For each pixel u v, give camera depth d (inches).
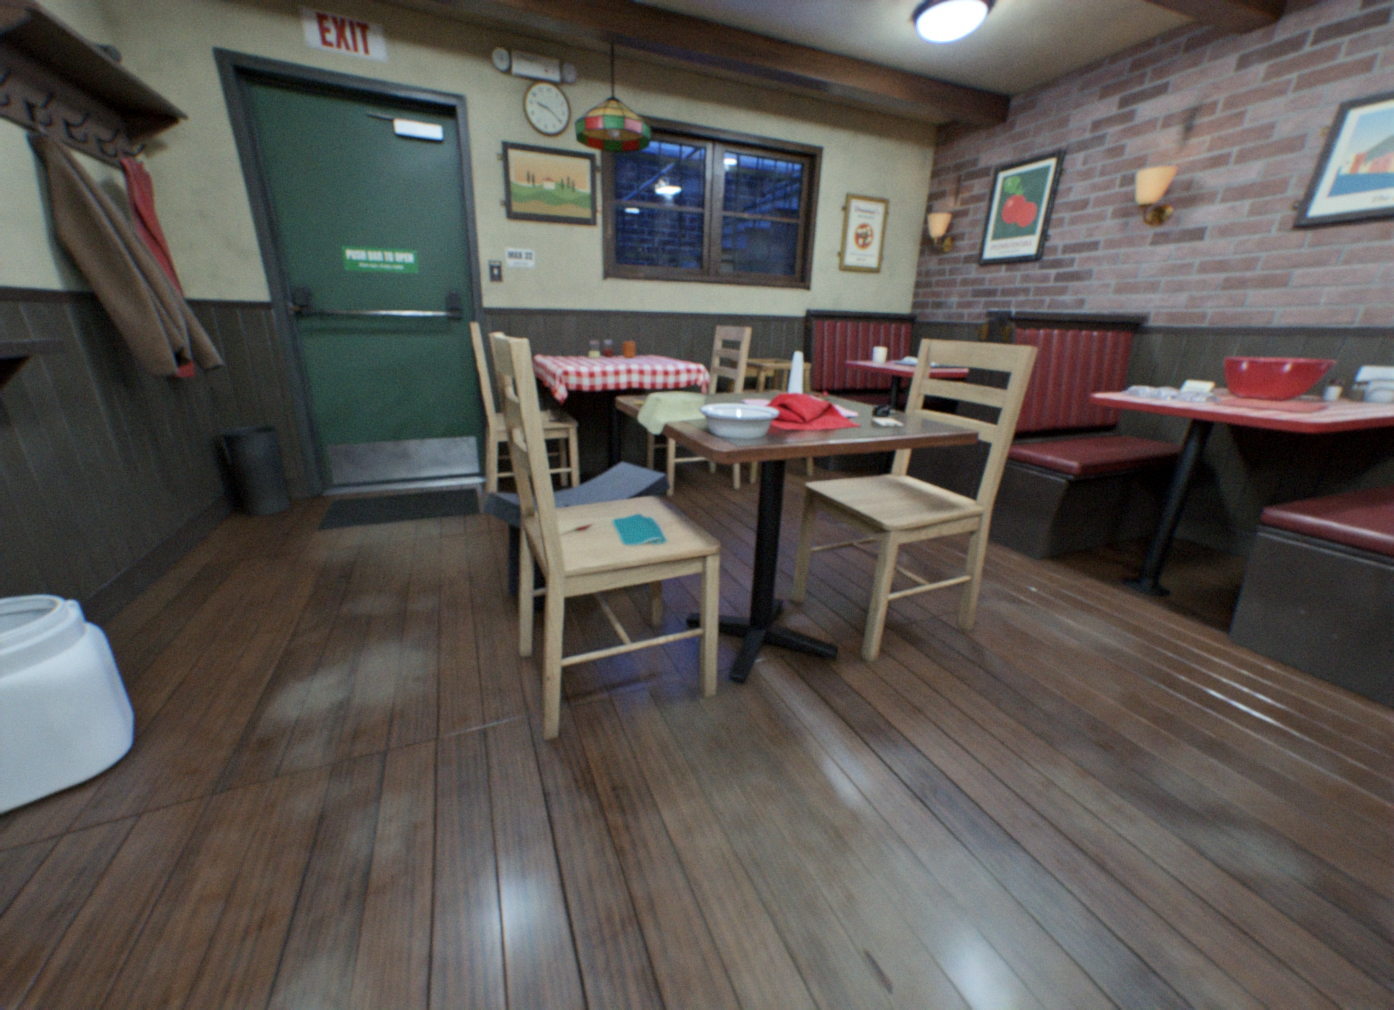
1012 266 133.20
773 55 105.74
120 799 45.18
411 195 112.01
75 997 32.77
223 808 44.32
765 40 104.34
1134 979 34.66
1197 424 77.48
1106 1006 33.25
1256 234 93.98
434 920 36.46
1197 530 104.65
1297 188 89.42
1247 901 39.69
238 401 107.23
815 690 60.24
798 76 109.35
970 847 42.49
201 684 58.57
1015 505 97.98
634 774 48.50
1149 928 37.52
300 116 101.95
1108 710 58.19
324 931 35.81
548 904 37.56
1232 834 44.72
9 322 60.18
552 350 127.46
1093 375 107.42
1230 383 85.37
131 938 35.61
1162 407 76.13
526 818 43.92
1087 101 115.06
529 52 108.43
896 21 98.54
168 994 32.82
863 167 144.02
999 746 52.73
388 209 111.24
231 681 59.10
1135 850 42.87
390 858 40.46
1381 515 66.75
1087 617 76.78
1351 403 80.77
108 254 70.25
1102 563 94.75
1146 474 100.96
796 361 63.70
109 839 41.92
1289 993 34.53
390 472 126.71
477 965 34.05
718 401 65.61
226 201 98.14
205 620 70.42
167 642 65.74
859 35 103.40
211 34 91.59
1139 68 106.78
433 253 116.66
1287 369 79.22
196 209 97.01
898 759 50.87
